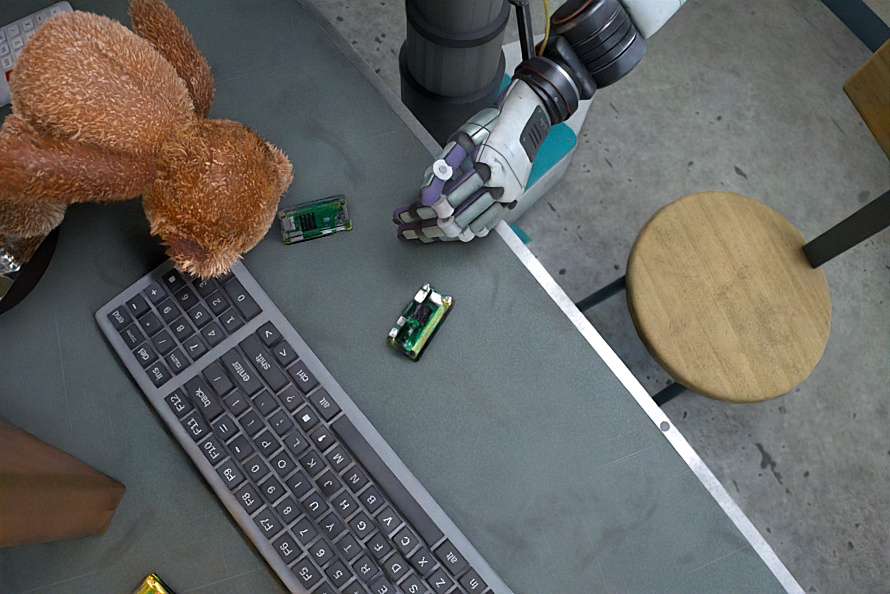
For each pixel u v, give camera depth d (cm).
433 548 47.4
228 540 47.9
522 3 45.7
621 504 50.6
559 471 51.0
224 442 48.3
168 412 48.5
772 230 86.7
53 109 39.5
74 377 50.6
